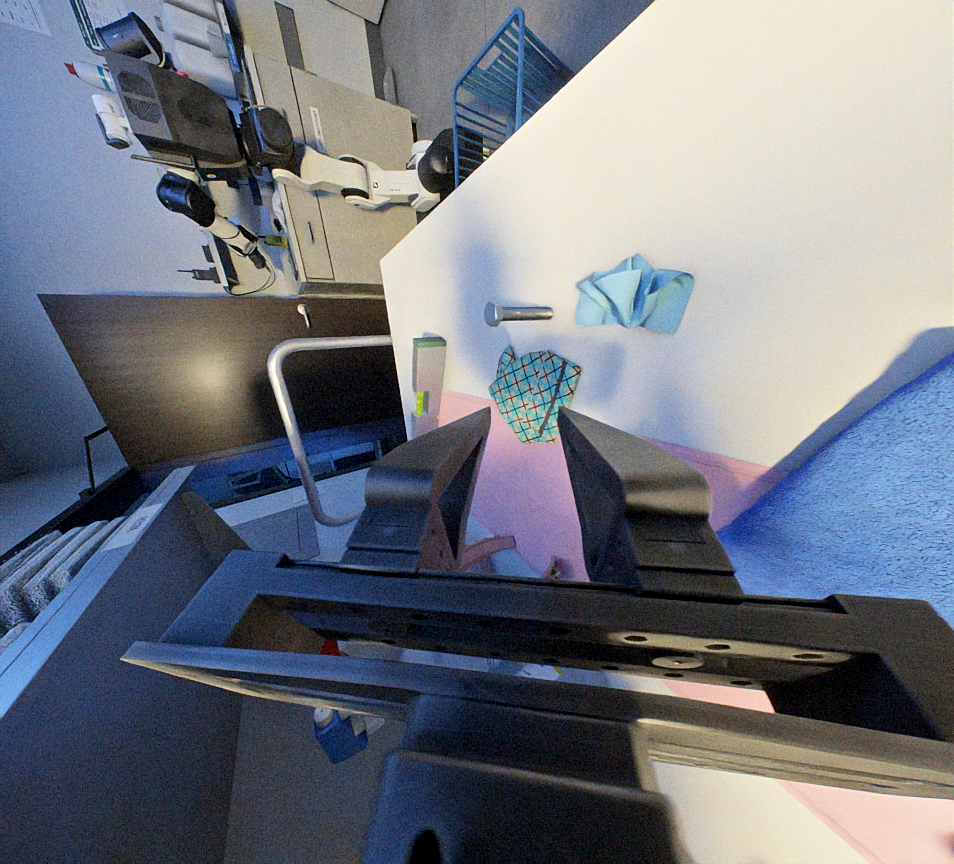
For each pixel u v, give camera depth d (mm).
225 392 1772
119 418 1558
